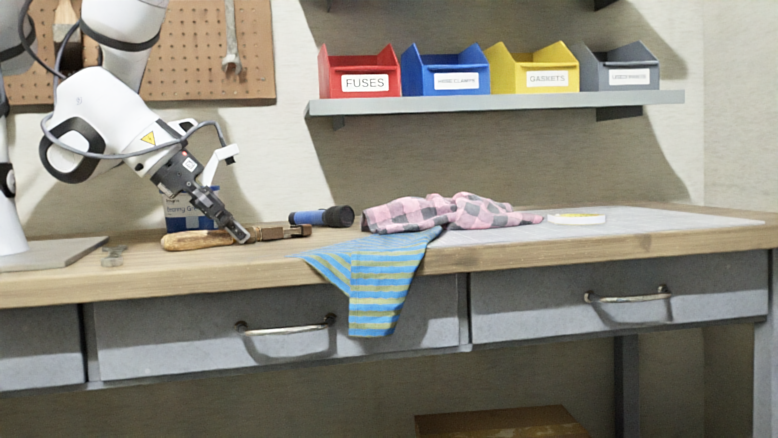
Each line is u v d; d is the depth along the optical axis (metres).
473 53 1.368
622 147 1.602
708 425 1.691
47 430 1.404
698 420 1.706
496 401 1.595
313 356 0.925
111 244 1.128
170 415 1.451
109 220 1.393
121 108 0.941
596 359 1.636
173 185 0.975
